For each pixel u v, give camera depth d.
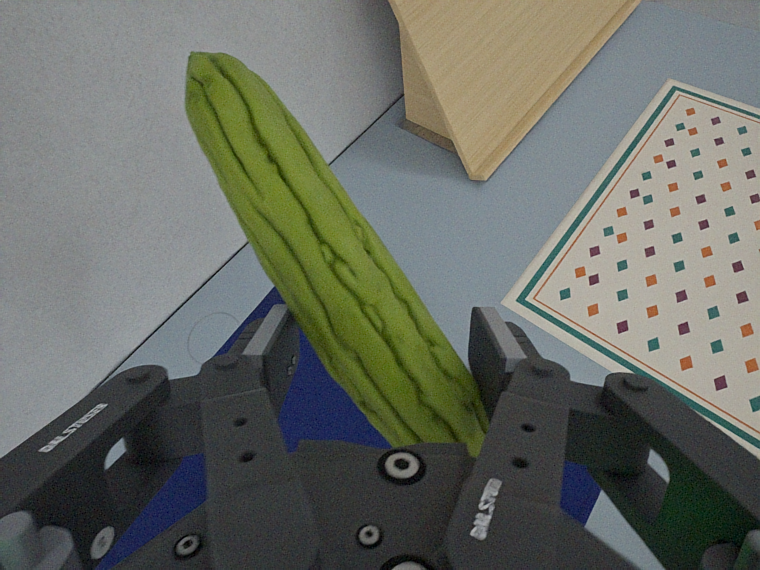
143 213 0.403
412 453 0.074
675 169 0.500
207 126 0.129
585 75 0.594
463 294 0.460
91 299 0.408
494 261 0.474
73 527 0.072
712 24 0.611
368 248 0.126
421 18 0.424
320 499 0.065
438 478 0.069
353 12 0.472
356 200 0.541
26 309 0.363
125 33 0.312
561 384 0.093
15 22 0.261
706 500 0.068
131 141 0.358
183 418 0.095
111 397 0.088
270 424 0.072
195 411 0.096
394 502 0.064
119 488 0.090
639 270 0.447
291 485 0.057
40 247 0.346
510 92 0.525
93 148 0.337
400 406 0.119
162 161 0.390
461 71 0.470
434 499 0.065
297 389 0.433
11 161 0.299
